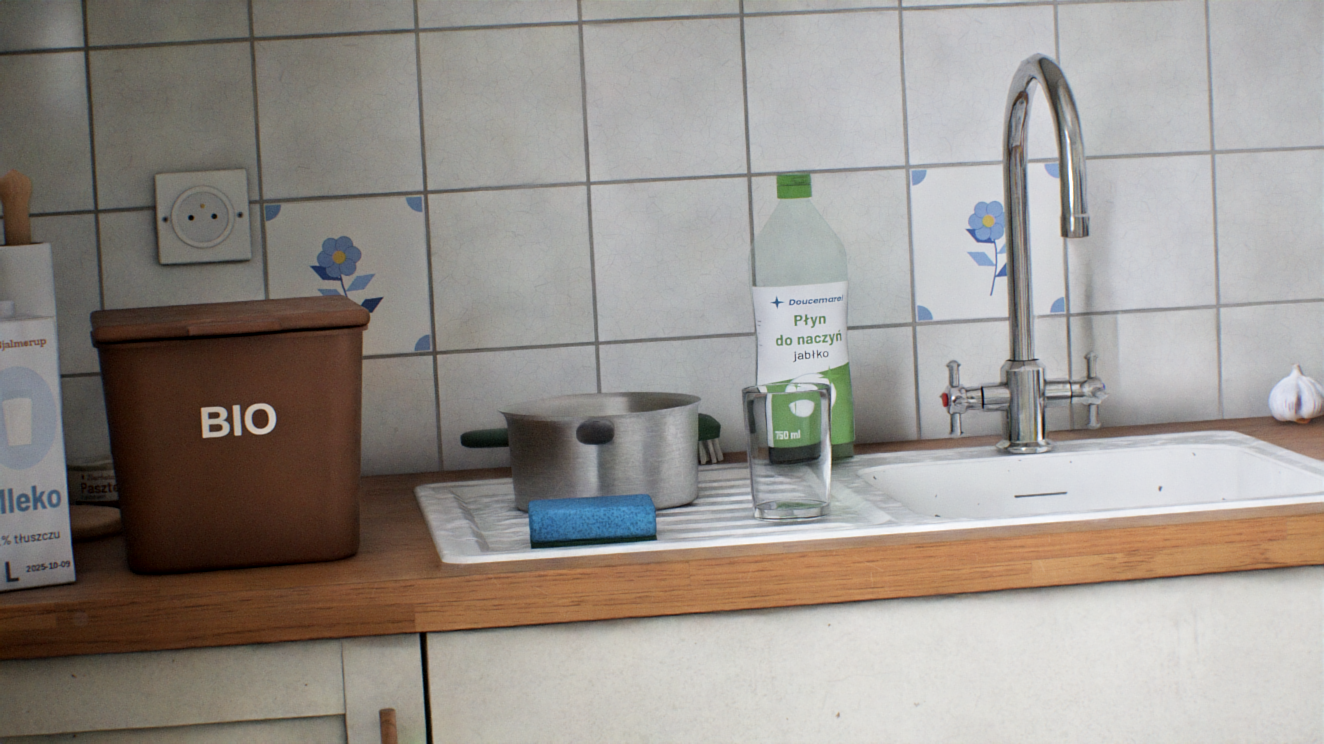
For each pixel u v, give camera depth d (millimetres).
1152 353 2821
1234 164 2814
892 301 2782
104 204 2674
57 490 2184
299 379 2213
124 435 2200
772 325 2605
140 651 2144
